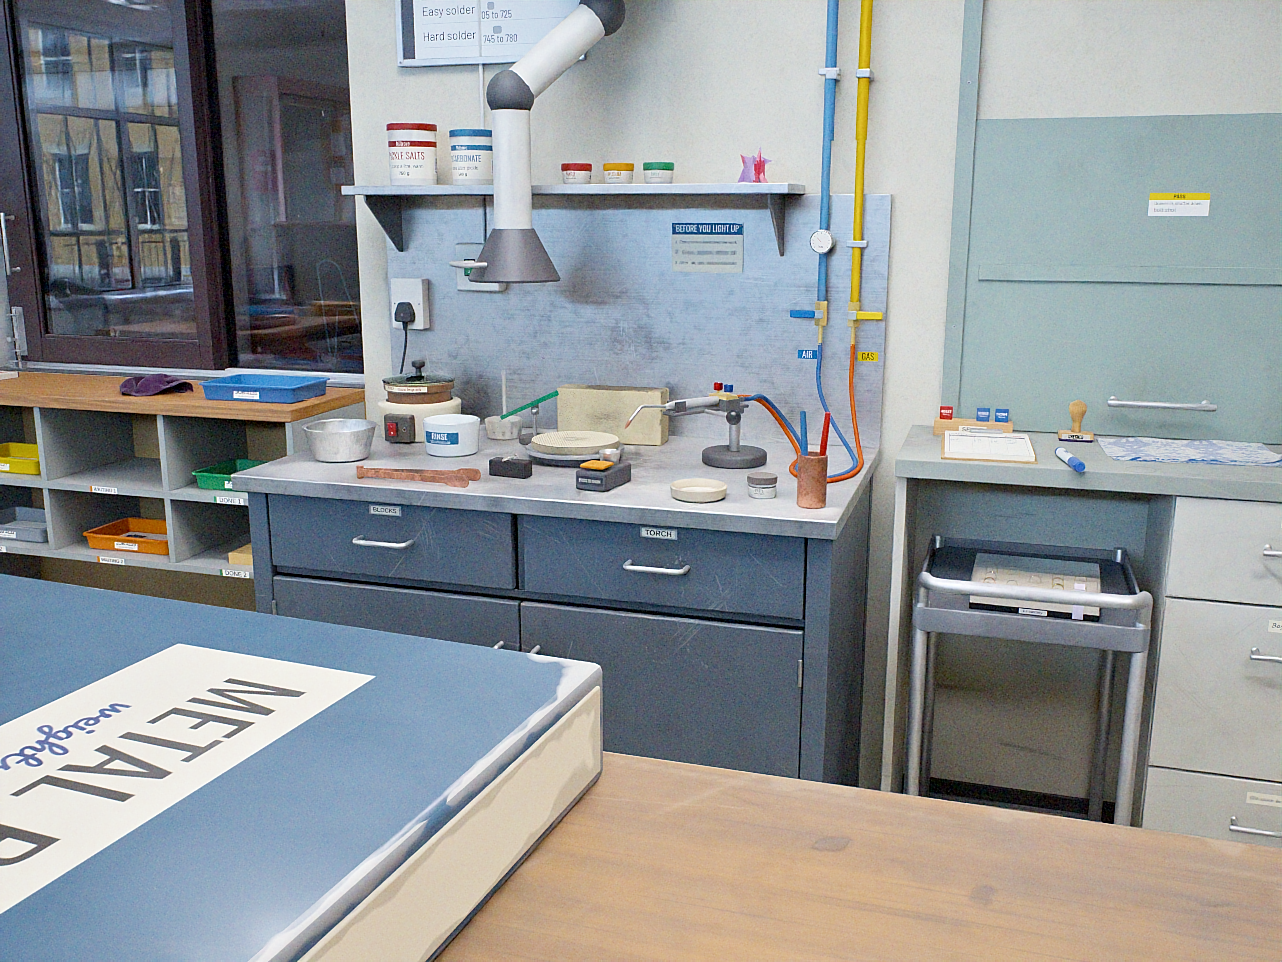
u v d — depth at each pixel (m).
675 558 1.946
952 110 2.221
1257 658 1.899
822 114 2.293
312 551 2.159
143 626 0.223
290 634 0.219
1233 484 1.884
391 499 2.051
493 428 2.465
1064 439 2.191
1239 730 1.967
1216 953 0.161
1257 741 1.962
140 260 2.919
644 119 2.399
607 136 2.430
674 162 2.399
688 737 2.009
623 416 2.405
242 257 2.877
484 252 2.246
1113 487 1.939
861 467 2.180
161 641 0.215
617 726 2.046
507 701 0.189
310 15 2.689
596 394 2.410
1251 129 2.064
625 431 2.411
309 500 2.138
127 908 0.133
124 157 2.870
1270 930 0.166
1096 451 2.102
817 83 2.283
